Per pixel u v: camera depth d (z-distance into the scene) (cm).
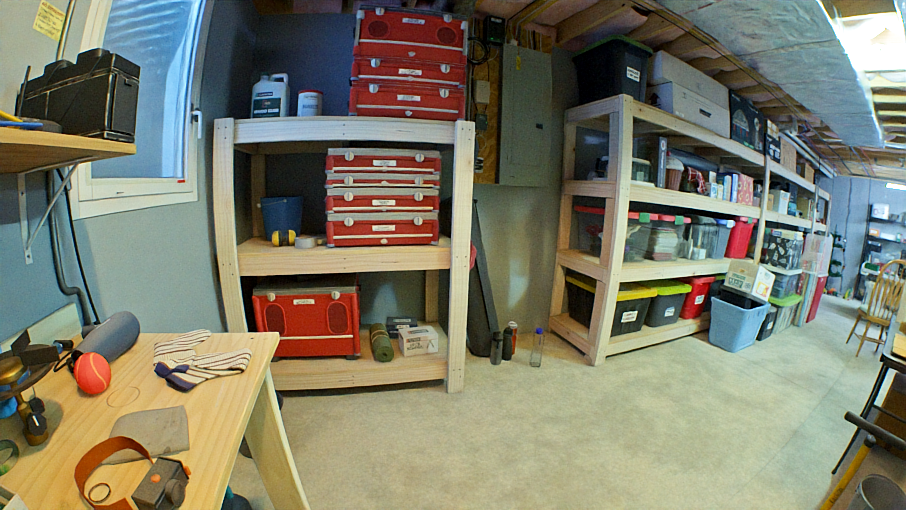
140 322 72.7
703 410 153.4
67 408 24.5
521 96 209.0
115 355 38.4
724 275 264.1
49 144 20.2
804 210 323.4
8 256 25.1
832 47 80.3
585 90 216.1
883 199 286.0
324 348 168.6
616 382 192.3
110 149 33.7
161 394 35.0
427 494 111.6
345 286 164.4
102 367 30.5
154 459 23.9
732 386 172.3
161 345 45.3
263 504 93.9
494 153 223.6
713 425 139.1
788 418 128.0
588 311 238.9
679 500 97.4
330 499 103.4
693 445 127.5
